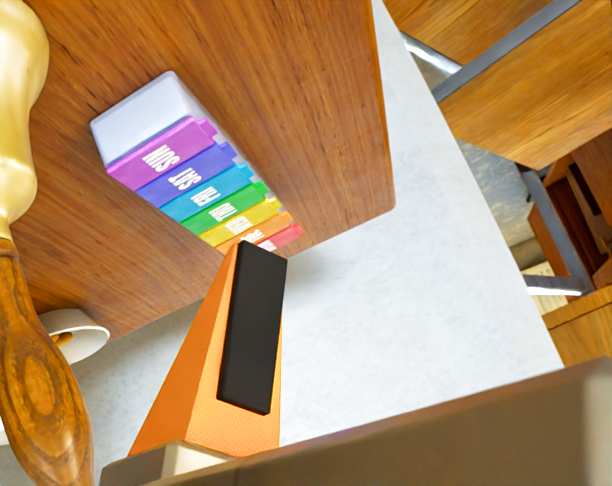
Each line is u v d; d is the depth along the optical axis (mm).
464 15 1093
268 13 253
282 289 122
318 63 294
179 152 282
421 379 673
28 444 194
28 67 222
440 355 666
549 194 2371
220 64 274
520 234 3558
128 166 281
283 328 733
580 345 855
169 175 298
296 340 726
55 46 236
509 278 665
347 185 431
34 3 214
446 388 662
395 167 691
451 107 941
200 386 112
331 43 282
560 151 1224
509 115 1012
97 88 265
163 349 789
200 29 250
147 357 797
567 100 1018
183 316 781
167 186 307
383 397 687
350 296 705
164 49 255
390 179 444
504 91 931
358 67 306
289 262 733
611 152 1726
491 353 647
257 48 271
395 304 686
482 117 992
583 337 851
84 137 295
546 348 652
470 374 654
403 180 687
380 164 415
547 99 995
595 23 818
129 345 808
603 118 1130
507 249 677
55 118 275
